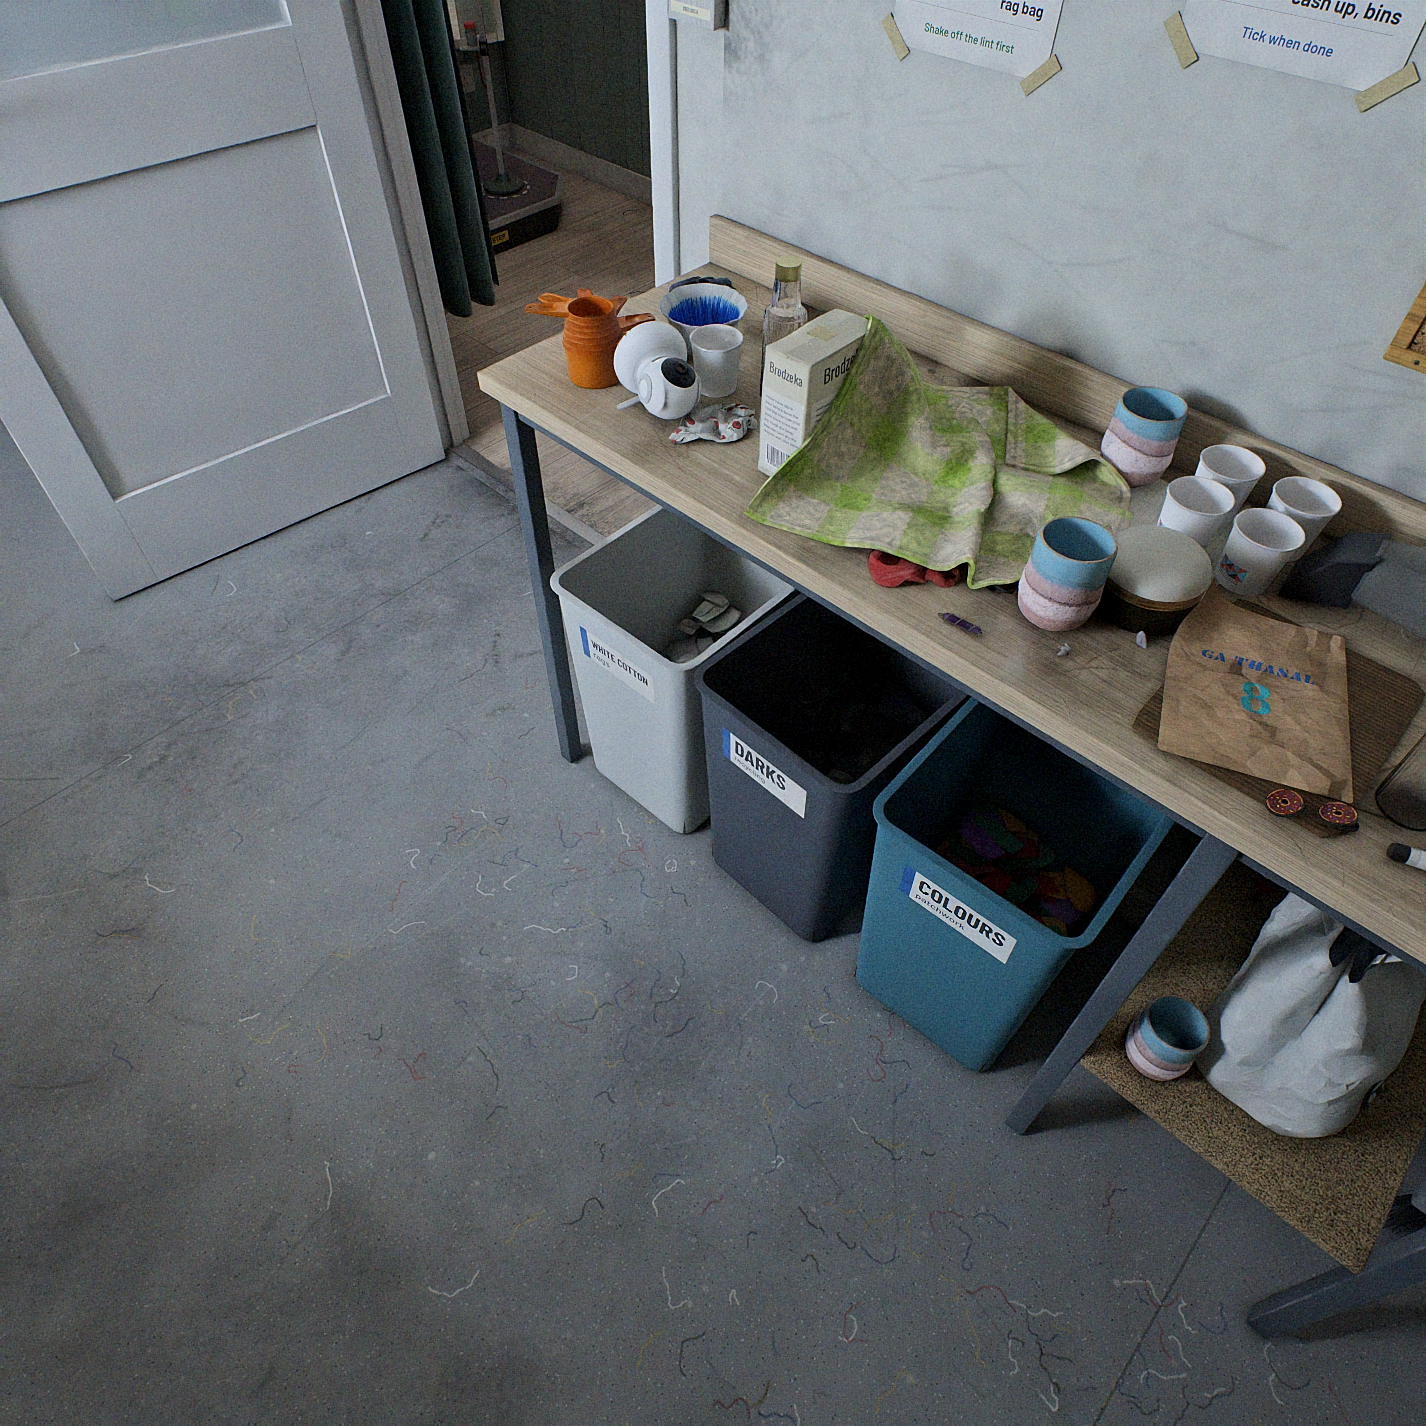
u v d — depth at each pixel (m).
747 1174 1.471
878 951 1.536
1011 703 0.970
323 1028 1.614
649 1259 1.396
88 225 1.825
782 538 1.111
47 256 1.811
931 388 1.307
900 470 1.176
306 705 2.075
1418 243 0.933
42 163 1.716
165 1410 1.276
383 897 1.775
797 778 1.395
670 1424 1.271
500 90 3.943
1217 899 1.425
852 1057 1.589
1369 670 0.977
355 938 1.721
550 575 1.614
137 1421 1.268
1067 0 1.025
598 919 1.749
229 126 1.869
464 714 2.062
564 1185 1.459
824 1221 1.430
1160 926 1.026
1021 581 1.003
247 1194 1.447
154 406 2.090
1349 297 0.996
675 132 1.482
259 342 2.157
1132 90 1.029
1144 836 1.519
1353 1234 1.136
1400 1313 1.359
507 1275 1.381
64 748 1.994
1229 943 1.379
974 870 1.619
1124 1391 1.298
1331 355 1.037
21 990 1.653
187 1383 1.295
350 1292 1.366
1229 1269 1.393
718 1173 1.472
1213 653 0.989
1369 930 0.852
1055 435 1.216
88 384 1.981
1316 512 1.085
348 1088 1.550
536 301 3.245
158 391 2.078
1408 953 0.807
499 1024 1.621
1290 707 0.942
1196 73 0.981
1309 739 0.916
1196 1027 1.219
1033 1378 1.306
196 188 1.905
